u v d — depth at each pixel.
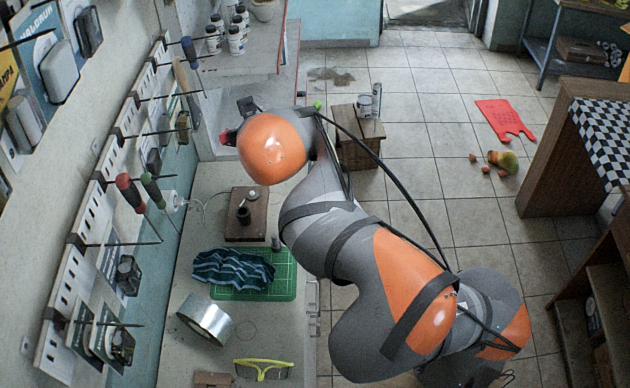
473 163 2.646
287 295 1.158
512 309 0.824
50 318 0.542
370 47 3.536
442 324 0.551
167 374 1.013
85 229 0.677
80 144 0.728
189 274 1.209
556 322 1.906
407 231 2.339
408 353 0.554
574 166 2.008
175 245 1.254
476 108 2.994
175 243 1.255
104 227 0.749
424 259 0.594
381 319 0.563
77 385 0.641
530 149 2.716
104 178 0.750
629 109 1.589
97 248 0.717
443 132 2.834
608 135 1.476
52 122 0.630
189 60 0.983
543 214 2.324
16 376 0.476
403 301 0.556
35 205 0.582
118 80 0.880
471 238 2.289
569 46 3.029
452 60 3.401
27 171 0.561
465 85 3.174
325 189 0.685
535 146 2.733
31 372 0.515
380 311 0.567
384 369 0.572
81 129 0.730
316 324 1.323
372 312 0.574
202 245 1.273
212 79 1.277
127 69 0.923
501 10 3.198
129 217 0.945
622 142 1.450
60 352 0.555
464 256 2.219
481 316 0.732
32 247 0.567
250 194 1.341
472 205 2.434
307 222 0.661
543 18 3.210
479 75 3.263
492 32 3.374
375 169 2.638
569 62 3.053
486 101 3.041
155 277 1.082
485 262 2.186
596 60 3.012
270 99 1.705
